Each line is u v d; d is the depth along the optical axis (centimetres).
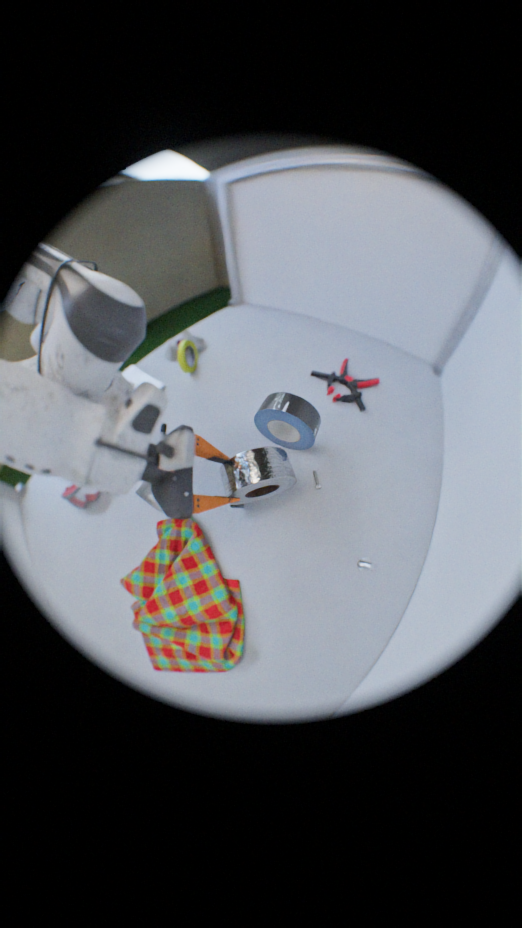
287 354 68.5
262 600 26.8
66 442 9.2
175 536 31.6
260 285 88.7
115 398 51.2
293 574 29.8
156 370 66.9
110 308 10.1
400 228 35.5
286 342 73.7
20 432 5.8
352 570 29.3
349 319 78.8
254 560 31.5
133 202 116.0
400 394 56.3
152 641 18.7
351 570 29.3
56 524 30.2
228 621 22.5
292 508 37.6
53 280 6.2
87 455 10.6
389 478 40.1
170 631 20.3
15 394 5.4
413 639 14.7
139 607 21.1
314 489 39.8
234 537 34.2
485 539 16.1
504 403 22.4
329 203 40.0
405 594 24.4
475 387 35.3
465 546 19.6
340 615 24.0
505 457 18.9
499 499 17.0
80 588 21.9
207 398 56.2
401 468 41.4
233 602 25.0
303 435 37.9
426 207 23.7
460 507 26.5
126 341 12.9
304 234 55.9
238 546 33.1
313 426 35.8
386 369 64.0
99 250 133.9
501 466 19.3
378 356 69.0
